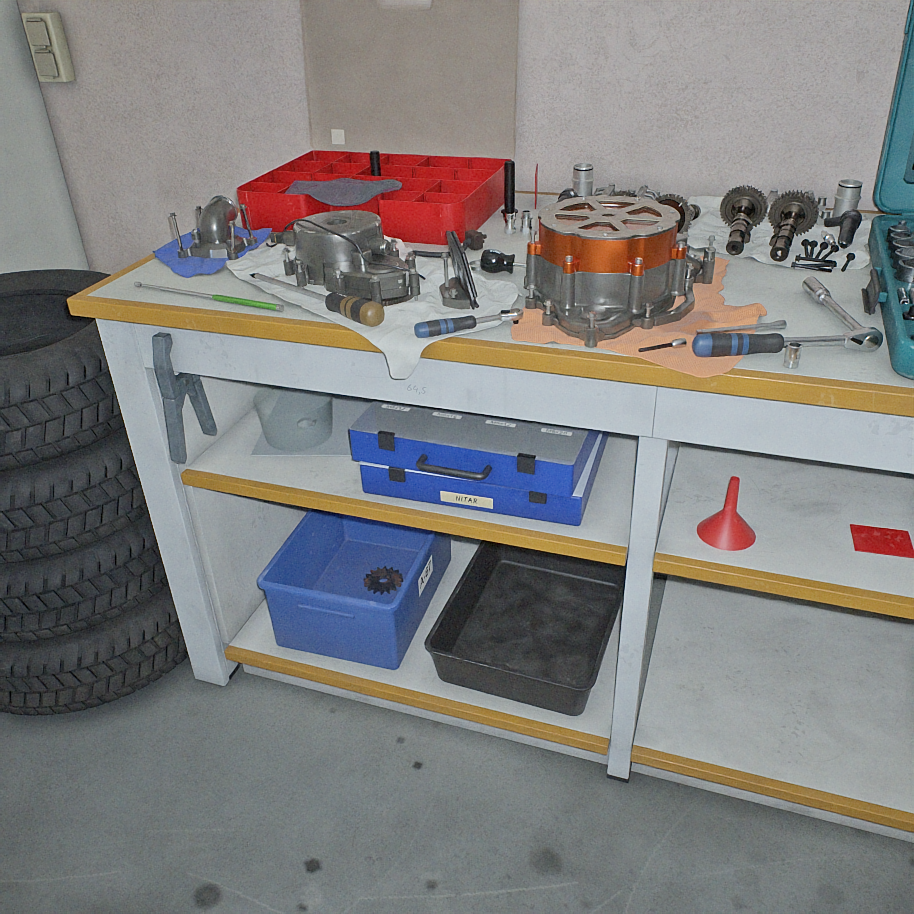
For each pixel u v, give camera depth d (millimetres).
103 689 1750
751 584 1254
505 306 1252
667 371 1074
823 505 1391
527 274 1251
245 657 1763
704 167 1654
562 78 1656
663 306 1213
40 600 1618
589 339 1122
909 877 1426
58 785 1640
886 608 1200
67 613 1646
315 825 1548
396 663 1705
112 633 1730
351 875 1464
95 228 2223
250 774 1646
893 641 1734
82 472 1538
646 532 1292
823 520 1357
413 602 1751
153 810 1586
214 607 1747
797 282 1300
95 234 2233
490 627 1805
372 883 1450
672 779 1596
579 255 1159
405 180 1636
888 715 1576
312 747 1695
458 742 1693
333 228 1324
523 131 1732
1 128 1970
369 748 1688
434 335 1169
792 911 1384
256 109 1901
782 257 1368
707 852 1476
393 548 2043
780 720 1575
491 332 1182
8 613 1615
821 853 1467
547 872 1456
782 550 1297
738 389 1055
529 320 1206
